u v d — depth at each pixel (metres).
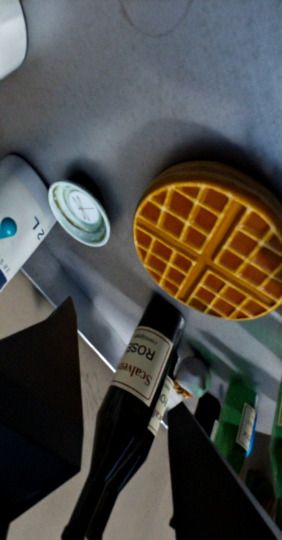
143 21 0.220
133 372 0.410
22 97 0.328
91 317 0.606
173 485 0.130
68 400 0.052
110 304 0.574
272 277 0.274
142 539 0.695
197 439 0.133
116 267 0.473
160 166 0.302
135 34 0.229
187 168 0.260
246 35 0.196
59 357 0.063
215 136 0.253
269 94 0.213
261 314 0.317
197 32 0.208
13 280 0.509
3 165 0.384
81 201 0.388
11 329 0.501
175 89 0.243
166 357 0.434
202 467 0.125
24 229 0.385
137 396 0.394
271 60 0.199
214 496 0.116
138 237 0.332
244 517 0.106
